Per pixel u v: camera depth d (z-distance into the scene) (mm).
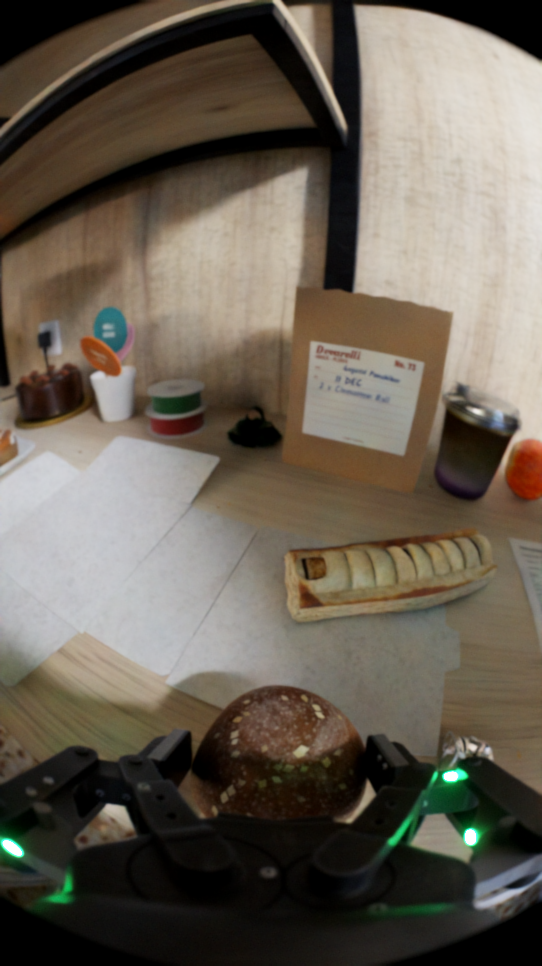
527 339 320
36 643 152
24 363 672
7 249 495
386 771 76
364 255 351
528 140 133
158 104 146
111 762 71
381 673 168
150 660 168
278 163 302
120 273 468
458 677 160
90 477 333
